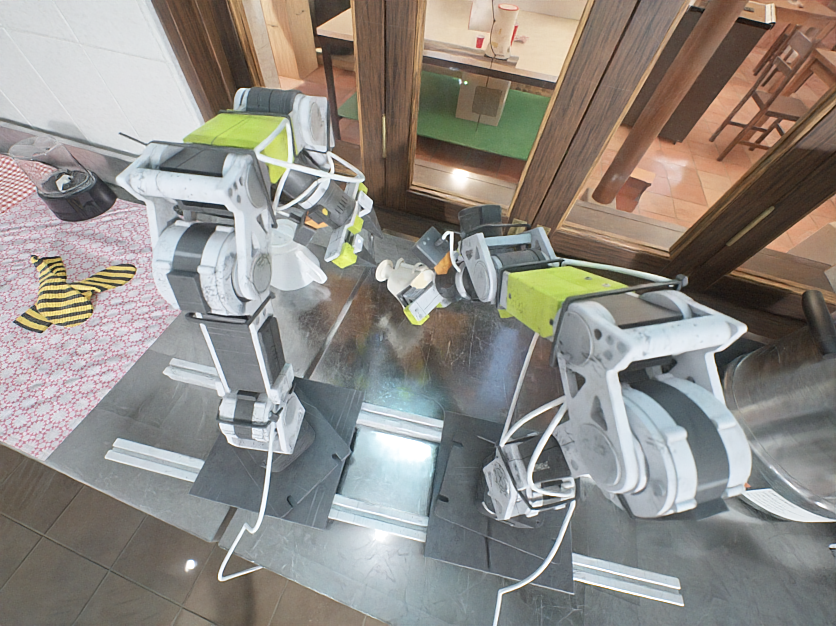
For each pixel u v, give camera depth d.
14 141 0.865
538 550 0.435
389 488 0.506
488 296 0.336
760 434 0.458
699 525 0.502
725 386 0.522
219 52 0.604
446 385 0.608
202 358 0.608
